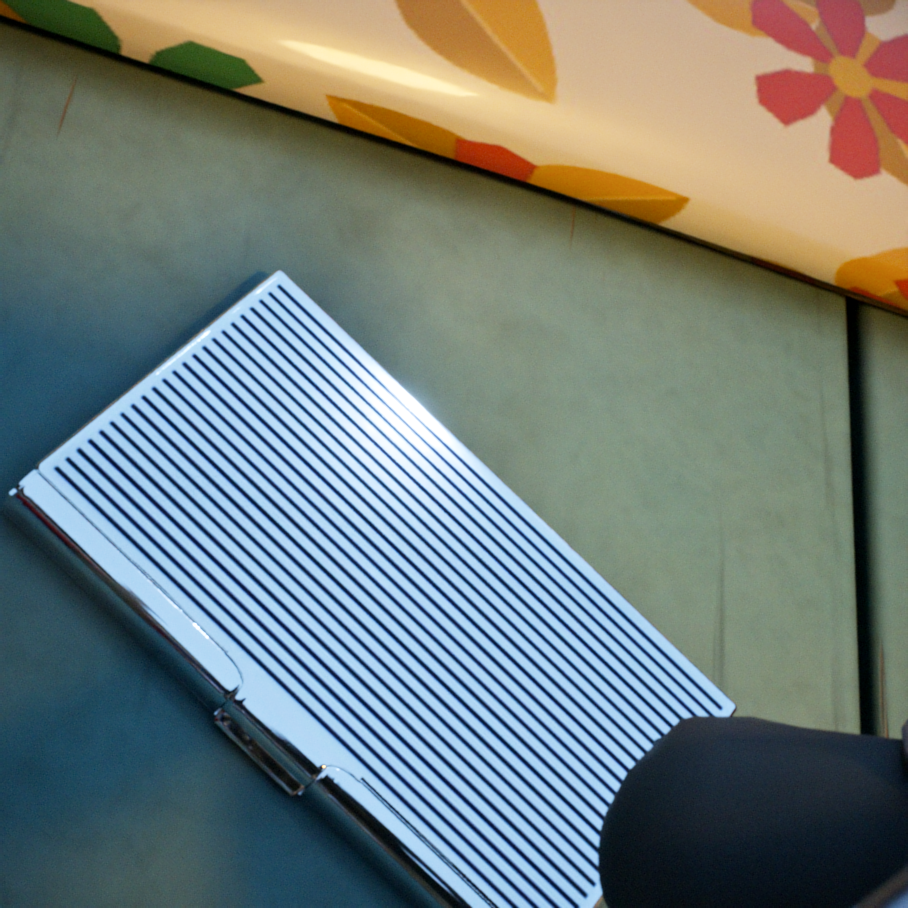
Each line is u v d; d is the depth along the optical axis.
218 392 0.247
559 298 0.290
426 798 0.232
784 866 0.127
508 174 0.288
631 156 0.291
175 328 0.256
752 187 0.298
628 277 0.299
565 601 0.256
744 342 0.304
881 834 0.125
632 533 0.275
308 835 0.230
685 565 0.276
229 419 0.246
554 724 0.246
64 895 0.213
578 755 0.245
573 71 0.287
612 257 0.300
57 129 0.263
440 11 0.280
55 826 0.217
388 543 0.247
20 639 0.225
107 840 0.218
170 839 0.222
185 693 0.232
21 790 0.217
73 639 0.228
